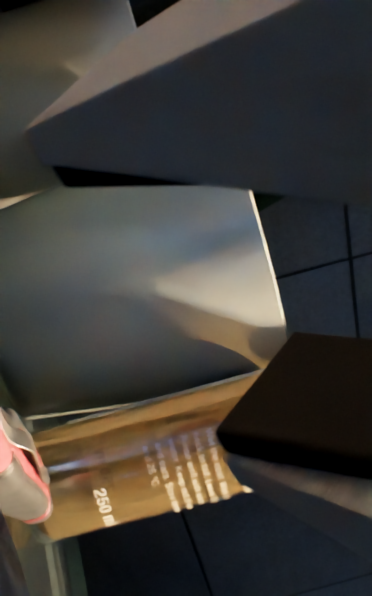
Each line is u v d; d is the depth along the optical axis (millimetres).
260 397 75
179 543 1323
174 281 521
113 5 653
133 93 53
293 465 72
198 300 521
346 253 1008
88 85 62
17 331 531
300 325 1069
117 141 57
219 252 518
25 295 530
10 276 532
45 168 654
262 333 527
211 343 530
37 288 529
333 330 1085
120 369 537
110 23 646
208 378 546
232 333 527
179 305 522
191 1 62
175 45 52
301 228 974
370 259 1020
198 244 519
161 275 521
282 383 76
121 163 59
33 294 529
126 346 530
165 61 50
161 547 1322
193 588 1414
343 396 72
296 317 1060
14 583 315
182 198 526
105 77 60
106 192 540
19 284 531
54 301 527
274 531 1346
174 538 1313
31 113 642
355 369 73
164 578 1380
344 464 68
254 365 540
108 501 509
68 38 646
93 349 531
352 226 984
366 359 73
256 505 1293
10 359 535
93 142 59
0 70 643
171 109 52
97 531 1269
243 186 52
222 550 1355
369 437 68
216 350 532
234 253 517
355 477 69
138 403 529
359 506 67
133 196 534
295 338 79
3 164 649
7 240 541
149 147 56
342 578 1475
